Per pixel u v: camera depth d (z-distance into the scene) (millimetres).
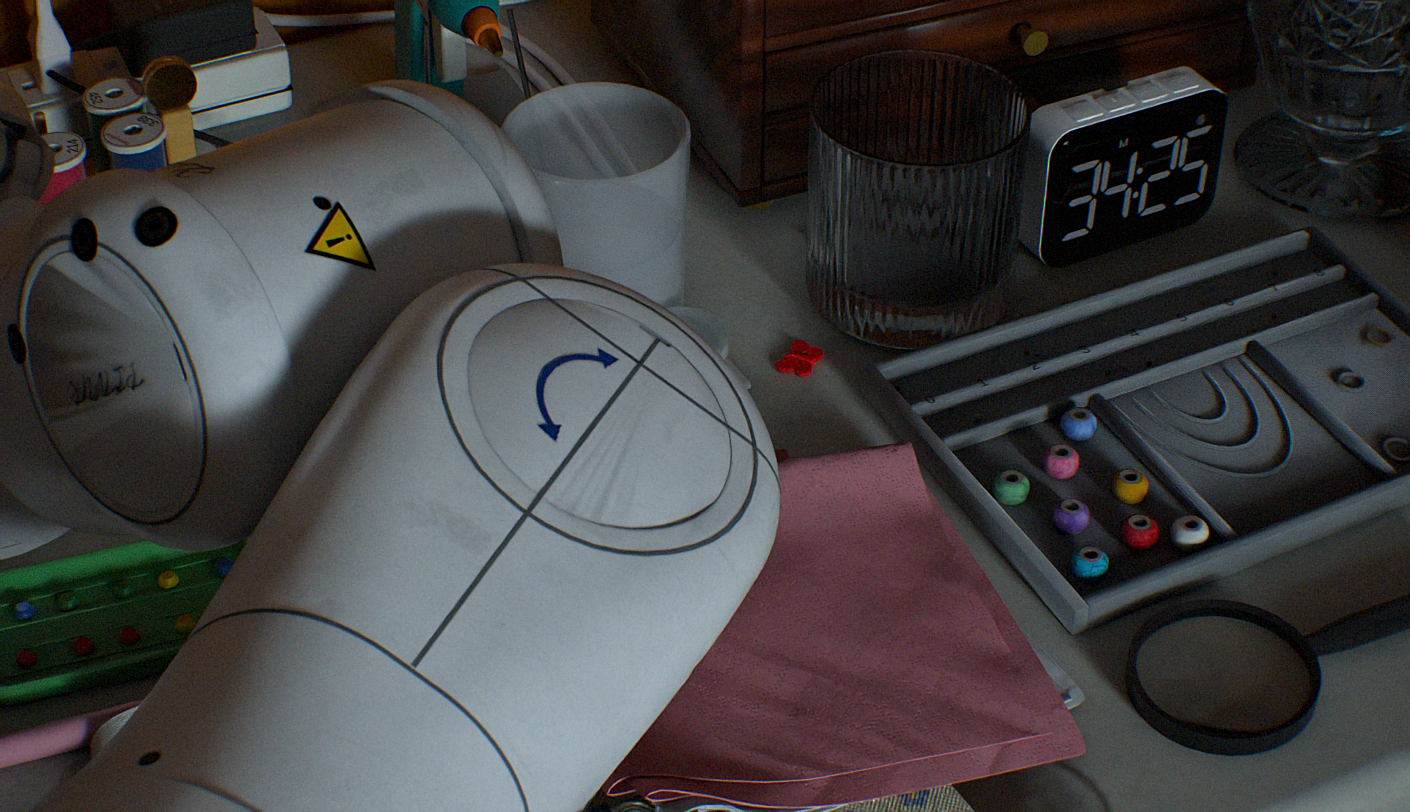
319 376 458
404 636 402
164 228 443
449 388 433
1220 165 1039
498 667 406
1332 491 860
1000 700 774
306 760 383
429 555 412
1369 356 923
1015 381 906
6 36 1077
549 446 435
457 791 394
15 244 523
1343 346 928
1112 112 947
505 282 457
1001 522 839
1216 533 839
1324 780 756
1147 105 952
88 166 1022
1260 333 925
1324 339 932
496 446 430
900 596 814
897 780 748
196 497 456
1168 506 855
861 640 796
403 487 417
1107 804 750
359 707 392
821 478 855
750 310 957
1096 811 748
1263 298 946
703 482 447
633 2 1057
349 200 472
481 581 413
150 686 794
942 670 785
